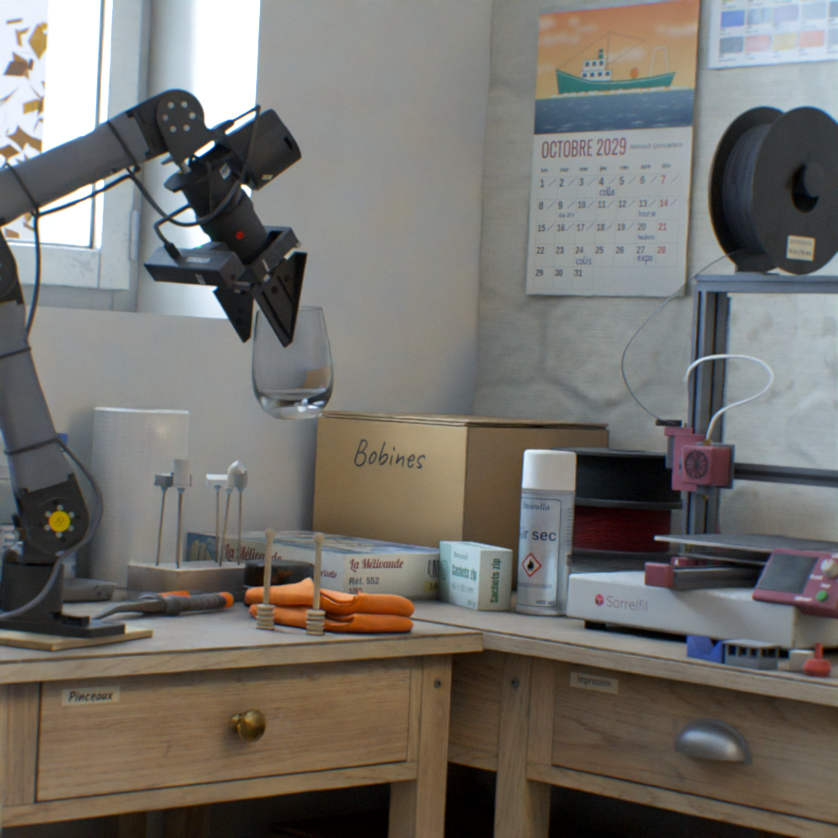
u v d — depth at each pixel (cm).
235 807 329.0
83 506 241.9
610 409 337.6
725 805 249.0
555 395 345.3
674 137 329.1
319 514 329.6
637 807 332.6
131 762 238.2
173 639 246.4
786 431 315.1
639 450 318.0
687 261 328.1
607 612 272.5
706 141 326.3
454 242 353.1
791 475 275.2
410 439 318.0
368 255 341.3
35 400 240.4
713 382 290.4
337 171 336.4
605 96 338.5
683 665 249.4
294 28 329.7
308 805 338.3
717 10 324.5
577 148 342.2
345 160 337.3
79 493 241.7
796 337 314.4
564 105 344.2
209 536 314.6
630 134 334.9
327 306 336.3
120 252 337.7
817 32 312.2
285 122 329.3
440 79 349.5
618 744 259.6
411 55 345.2
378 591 296.1
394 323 345.4
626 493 304.4
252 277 246.6
